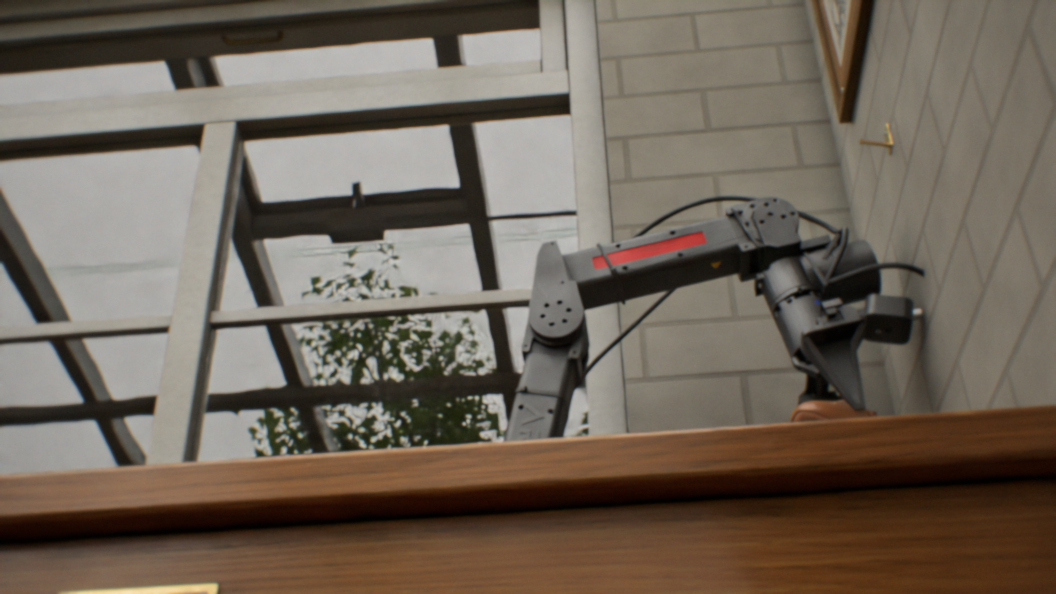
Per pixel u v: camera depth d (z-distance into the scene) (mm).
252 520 616
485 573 593
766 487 600
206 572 606
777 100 1621
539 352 1203
